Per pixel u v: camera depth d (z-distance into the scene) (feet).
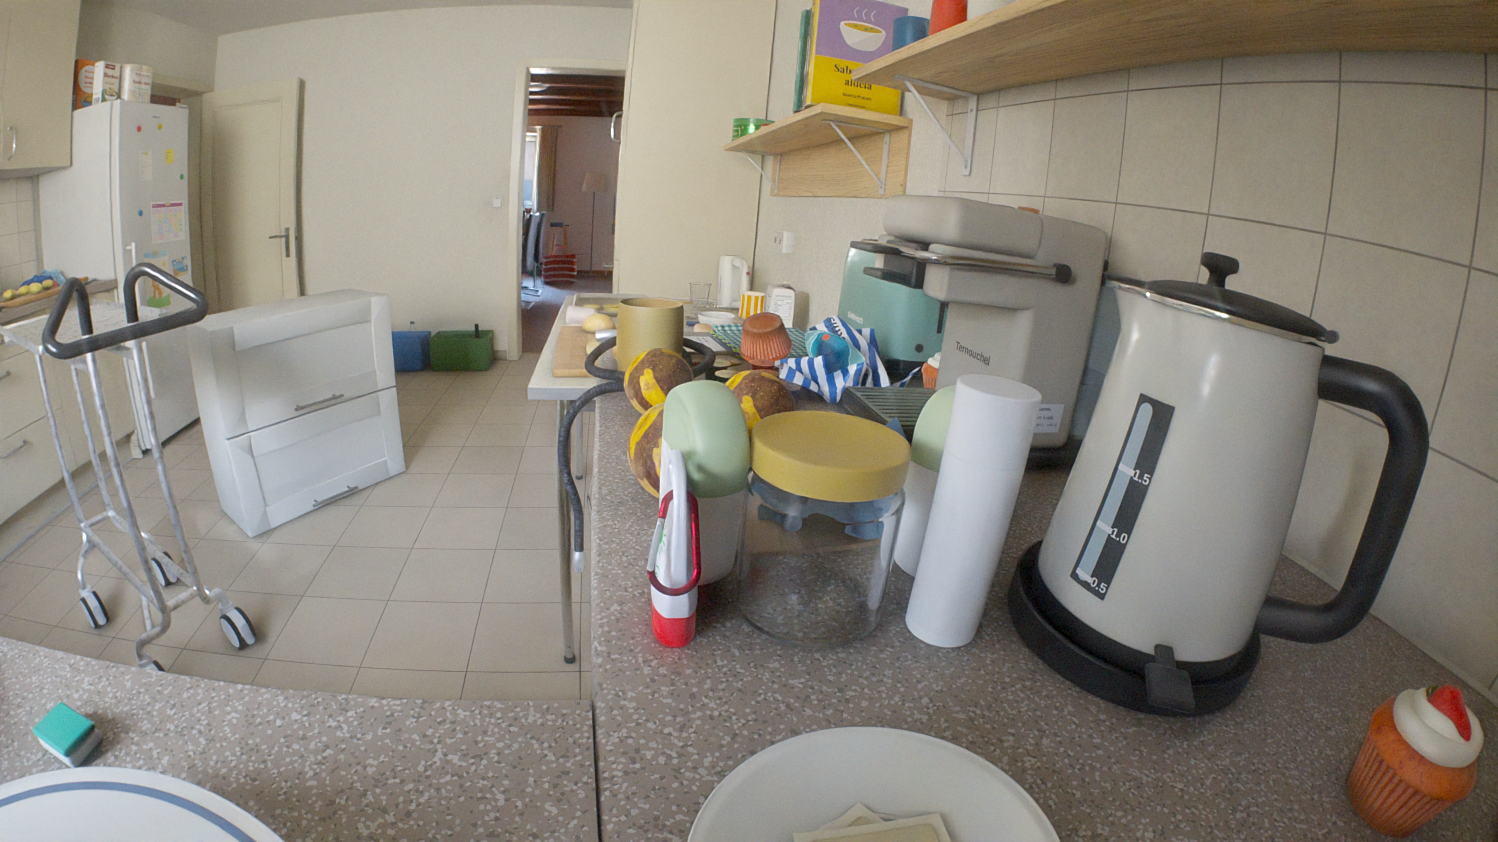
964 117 3.220
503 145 11.773
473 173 11.822
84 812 0.344
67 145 4.700
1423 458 0.603
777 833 0.658
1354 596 0.705
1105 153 2.189
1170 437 0.858
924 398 2.082
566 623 4.678
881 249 1.689
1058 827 0.682
